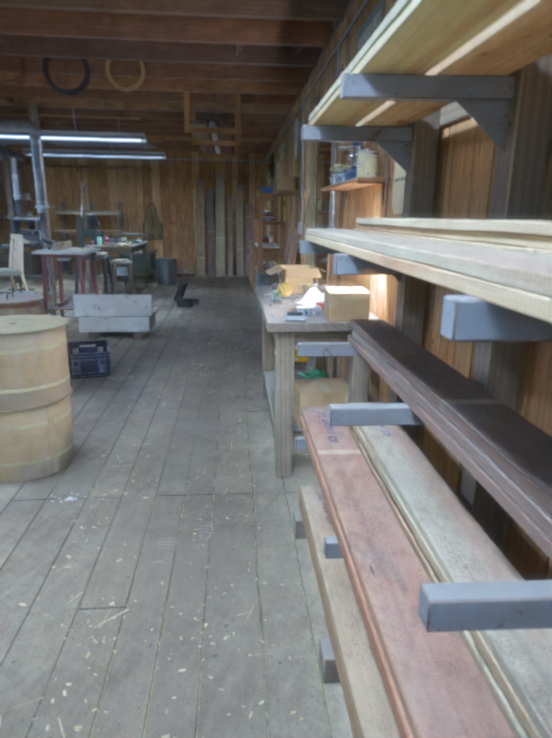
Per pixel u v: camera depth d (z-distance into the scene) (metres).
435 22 0.955
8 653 1.802
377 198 2.987
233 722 1.563
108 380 4.710
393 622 1.136
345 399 3.043
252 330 6.805
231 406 4.098
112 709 1.603
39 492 2.821
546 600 0.764
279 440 2.948
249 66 5.532
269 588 2.111
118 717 1.578
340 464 1.846
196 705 1.615
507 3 0.873
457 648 1.072
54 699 1.635
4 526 2.517
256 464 3.151
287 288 3.475
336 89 1.558
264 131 9.107
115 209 12.447
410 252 0.908
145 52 4.894
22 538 2.426
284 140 8.189
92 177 12.246
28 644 1.838
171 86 6.080
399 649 1.066
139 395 4.328
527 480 0.928
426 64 1.215
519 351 1.461
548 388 1.387
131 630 1.898
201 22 4.325
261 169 12.472
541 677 0.976
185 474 3.021
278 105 7.332
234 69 5.529
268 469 3.090
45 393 2.884
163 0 3.737
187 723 1.559
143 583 2.135
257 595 2.071
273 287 3.642
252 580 2.155
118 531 2.479
